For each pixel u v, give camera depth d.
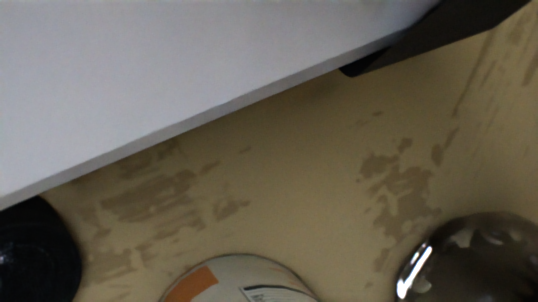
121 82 0.076
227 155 0.425
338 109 0.432
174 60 0.077
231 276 0.393
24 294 0.392
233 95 0.086
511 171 0.455
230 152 0.425
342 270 0.444
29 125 0.076
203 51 0.078
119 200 0.418
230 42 0.078
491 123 0.449
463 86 0.443
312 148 0.432
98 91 0.076
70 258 0.395
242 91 0.086
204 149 0.422
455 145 0.446
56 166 0.084
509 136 0.452
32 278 0.390
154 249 0.424
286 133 0.429
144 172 0.418
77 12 0.066
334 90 0.430
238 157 0.426
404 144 0.441
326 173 0.435
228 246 0.431
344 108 0.433
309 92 0.428
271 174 0.430
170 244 0.425
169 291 0.412
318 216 0.438
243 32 0.078
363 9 0.083
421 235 0.450
